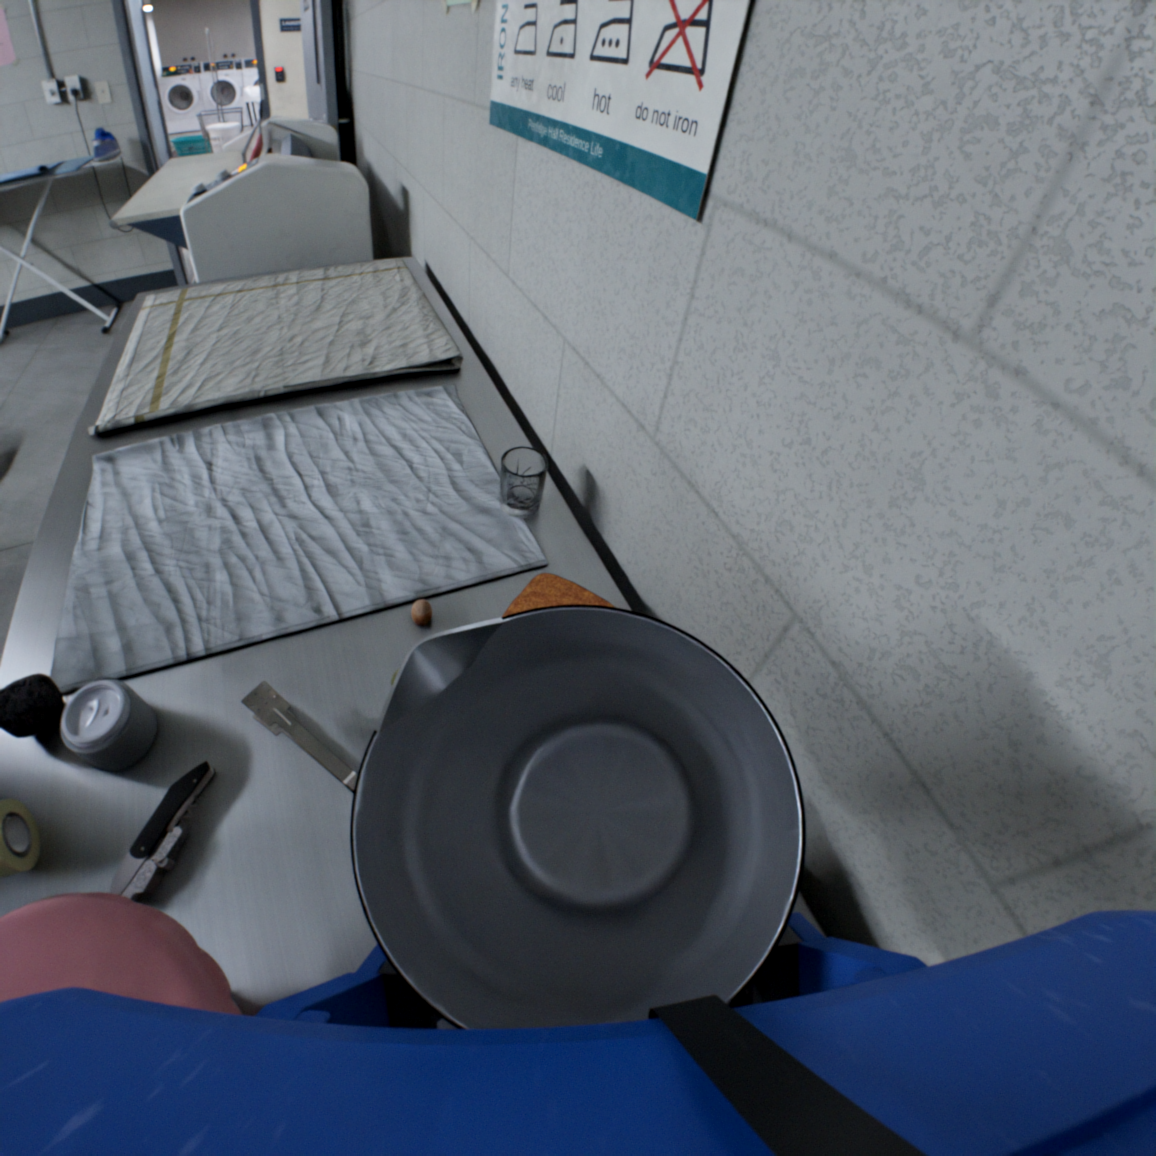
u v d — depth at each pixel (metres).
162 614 0.447
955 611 0.244
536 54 0.454
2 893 0.272
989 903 0.246
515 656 0.137
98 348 2.288
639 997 0.104
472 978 0.104
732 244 0.318
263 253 1.111
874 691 0.305
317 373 0.742
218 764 0.375
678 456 0.439
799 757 0.383
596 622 0.124
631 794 0.218
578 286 0.520
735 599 0.415
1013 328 0.185
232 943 0.296
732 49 0.255
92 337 2.360
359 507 0.574
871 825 0.325
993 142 0.165
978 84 0.159
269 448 0.621
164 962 0.198
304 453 0.622
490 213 0.698
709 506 0.418
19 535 1.459
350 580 0.508
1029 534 0.202
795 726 0.381
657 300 0.408
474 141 0.688
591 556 0.579
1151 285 0.135
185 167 1.379
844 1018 0.060
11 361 2.149
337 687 0.437
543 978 0.113
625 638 0.131
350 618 0.484
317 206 1.090
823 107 0.226
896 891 0.312
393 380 0.761
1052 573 0.196
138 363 0.719
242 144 1.585
